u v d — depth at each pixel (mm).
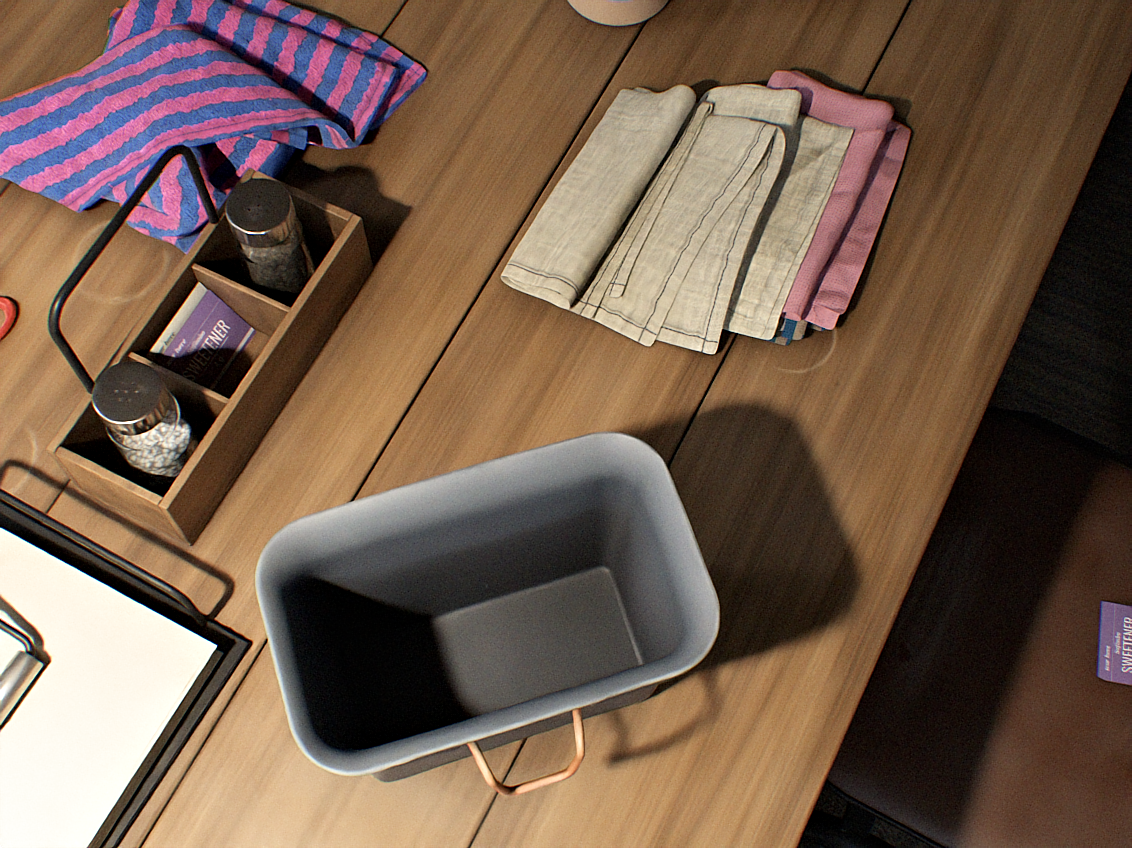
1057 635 1121
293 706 692
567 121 1003
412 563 777
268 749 824
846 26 1037
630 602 831
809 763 821
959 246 961
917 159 990
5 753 797
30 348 930
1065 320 1987
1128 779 1079
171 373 859
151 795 813
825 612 857
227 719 831
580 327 936
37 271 954
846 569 868
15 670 800
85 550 867
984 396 916
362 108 984
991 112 1006
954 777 1088
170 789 815
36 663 806
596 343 931
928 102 1010
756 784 816
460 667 839
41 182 957
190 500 843
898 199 977
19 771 793
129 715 806
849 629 853
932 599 1143
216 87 948
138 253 959
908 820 1088
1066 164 988
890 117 975
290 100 958
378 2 1046
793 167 964
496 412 911
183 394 876
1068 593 1136
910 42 1031
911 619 1137
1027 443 1206
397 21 1039
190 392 866
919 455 899
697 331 922
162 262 956
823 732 828
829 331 935
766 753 823
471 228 967
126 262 956
